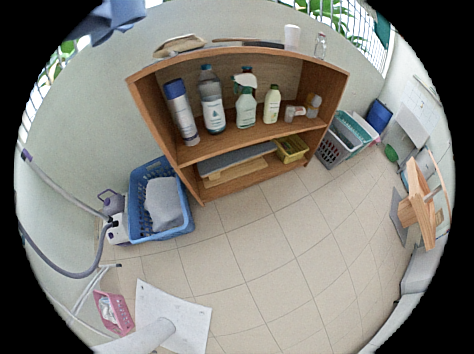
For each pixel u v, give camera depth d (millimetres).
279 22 241
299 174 840
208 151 442
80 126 263
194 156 433
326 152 784
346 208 672
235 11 187
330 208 690
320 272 493
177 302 437
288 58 422
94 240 580
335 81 350
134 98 184
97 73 165
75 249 324
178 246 628
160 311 386
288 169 789
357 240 539
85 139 327
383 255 399
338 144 637
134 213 529
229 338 320
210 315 405
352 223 609
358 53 309
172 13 130
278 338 292
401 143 700
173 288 492
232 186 729
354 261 470
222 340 310
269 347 255
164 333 239
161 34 196
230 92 531
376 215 591
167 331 266
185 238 654
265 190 791
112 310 228
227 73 443
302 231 638
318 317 326
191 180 599
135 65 253
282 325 347
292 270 529
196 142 462
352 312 251
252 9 180
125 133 463
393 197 604
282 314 391
